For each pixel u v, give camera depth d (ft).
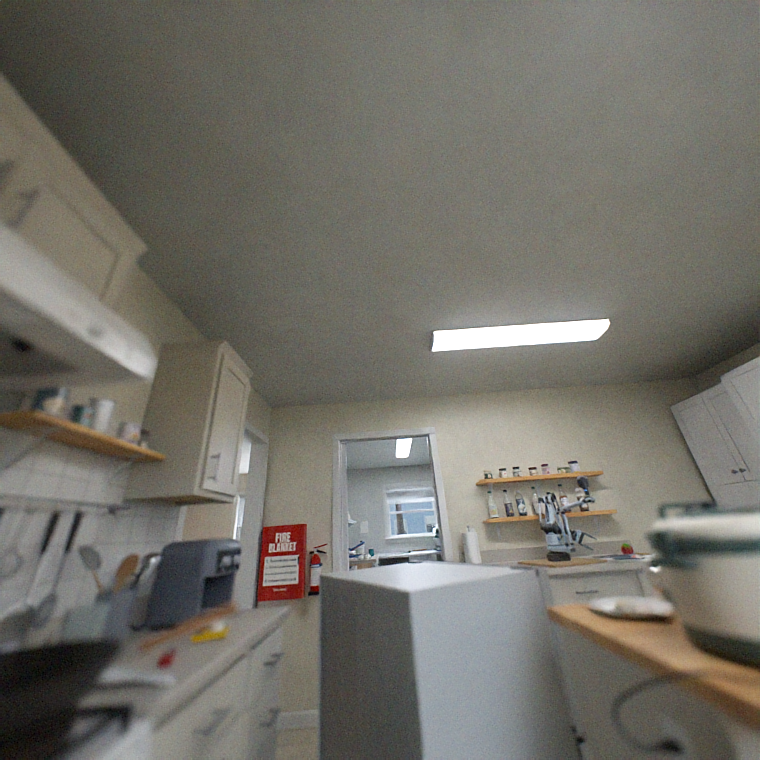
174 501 5.545
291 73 3.135
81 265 2.955
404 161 3.949
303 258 5.203
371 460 19.586
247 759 3.455
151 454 4.404
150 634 3.904
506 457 9.975
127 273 3.470
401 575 4.875
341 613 4.946
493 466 9.867
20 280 1.956
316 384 9.465
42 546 3.198
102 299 3.129
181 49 2.934
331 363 8.389
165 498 5.155
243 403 6.177
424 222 4.748
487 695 3.485
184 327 6.241
